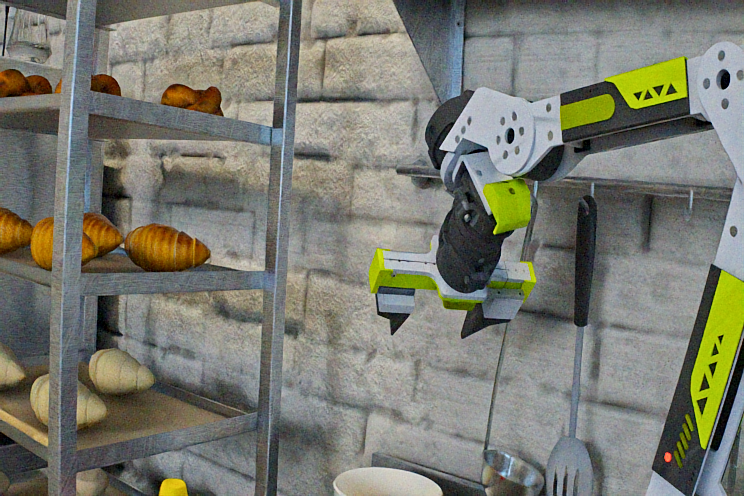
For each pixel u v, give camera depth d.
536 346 1.010
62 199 0.760
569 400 0.991
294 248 1.276
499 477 0.899
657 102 0.559
